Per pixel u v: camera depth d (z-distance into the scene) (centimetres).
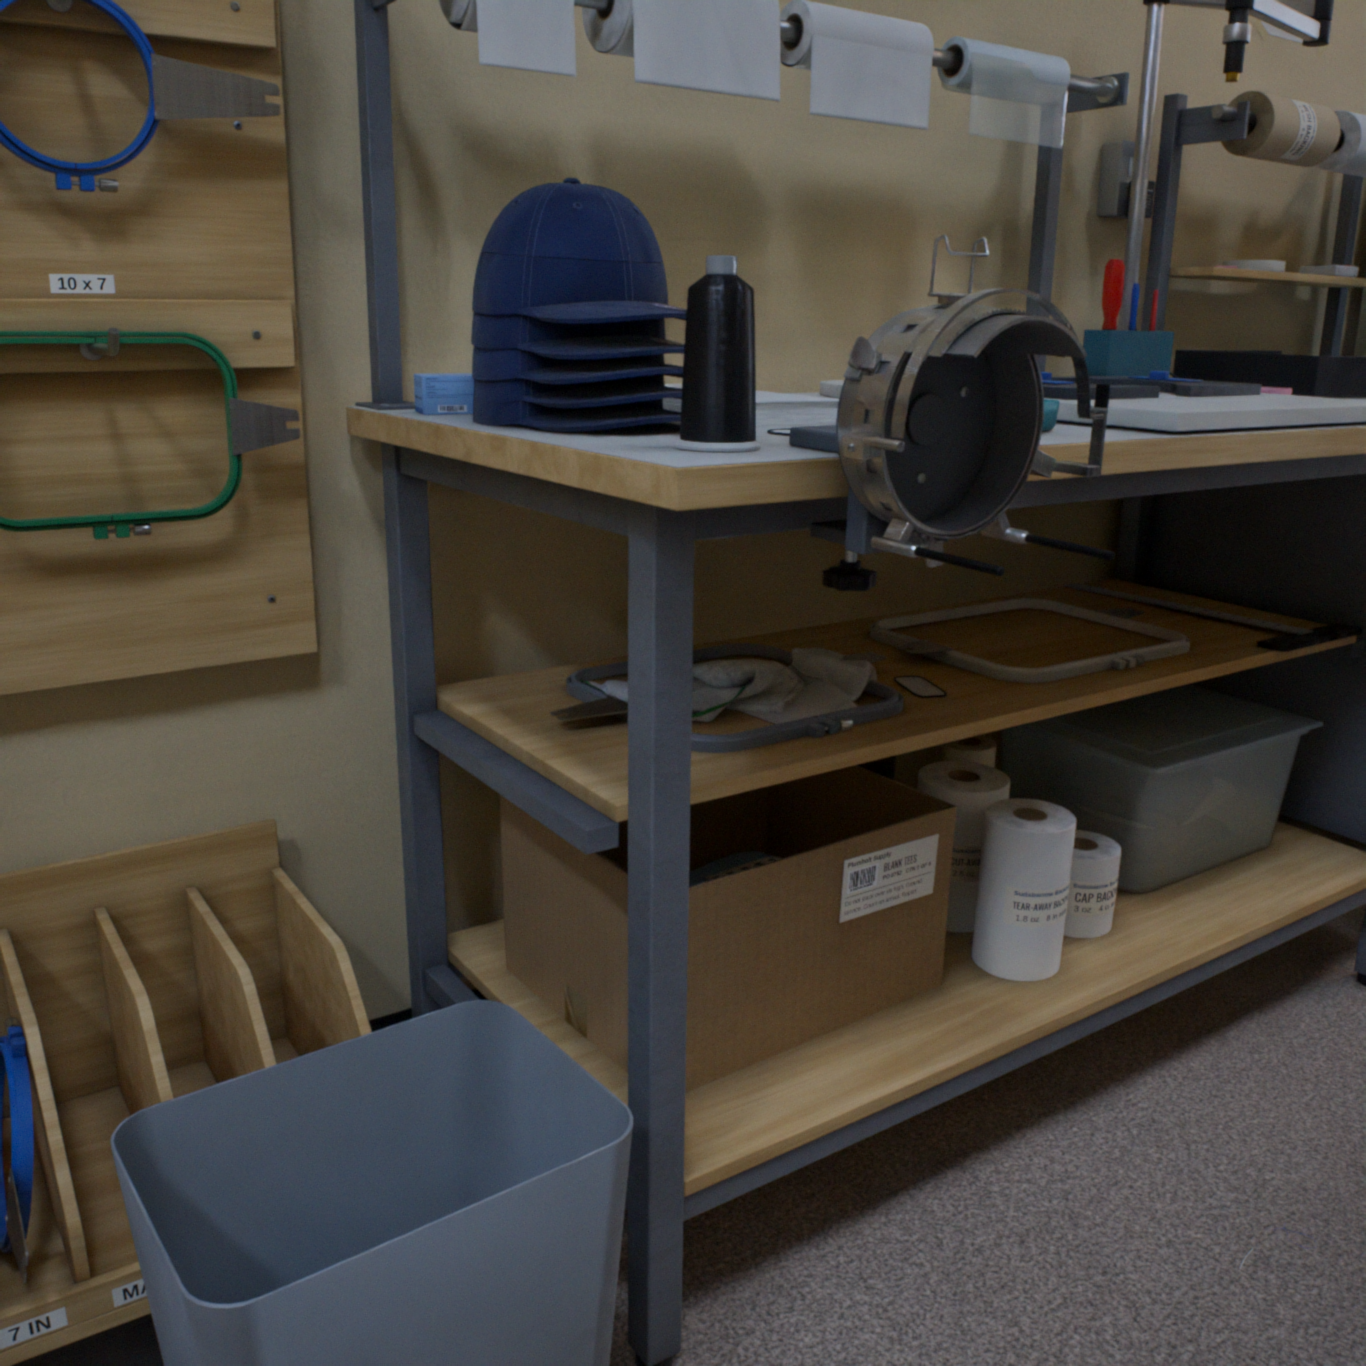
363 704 154.3
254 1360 82.3
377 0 127.7
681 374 119.9
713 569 179.6
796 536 186.7
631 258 112.9
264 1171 107.8
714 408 96.9
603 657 172.6
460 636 159.6
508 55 124.1
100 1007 141.5
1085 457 112.6
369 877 160.5
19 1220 105.2
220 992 135.5
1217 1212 145.3
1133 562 221.0
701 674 152.3
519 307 112.5
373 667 153.9
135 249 124.6
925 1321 129.1
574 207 111.3
